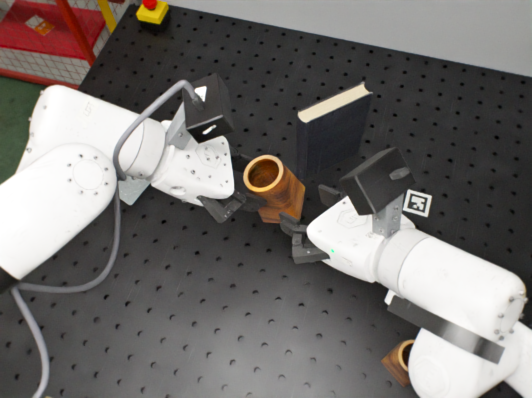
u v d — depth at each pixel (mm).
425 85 1264
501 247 1051
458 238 1063
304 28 1351
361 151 1173
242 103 1249
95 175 446
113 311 1004
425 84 1265
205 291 1020
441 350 458
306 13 1302
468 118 1212
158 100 474
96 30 2252
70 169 431
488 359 447
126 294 1020
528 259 1037
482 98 1240
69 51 2194
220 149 638
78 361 959
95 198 445
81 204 434
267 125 1215
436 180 1132
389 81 1272
